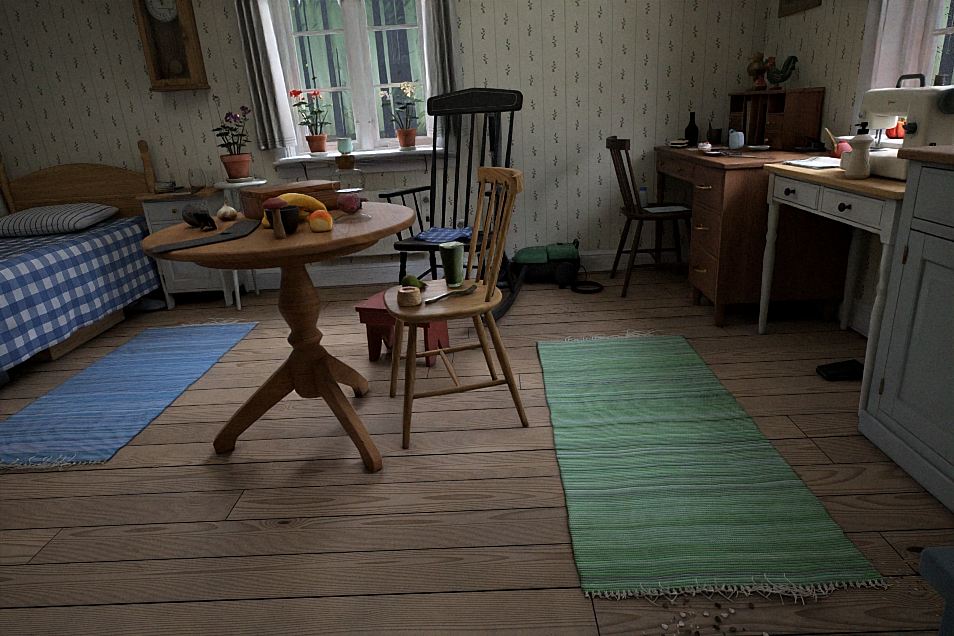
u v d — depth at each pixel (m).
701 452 1.822
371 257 3.860
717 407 2.077
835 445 1.824
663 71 3.461
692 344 2.628
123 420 2.266
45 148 3.667
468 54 3.449
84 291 2.957
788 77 3.047
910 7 2.347
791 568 1.361
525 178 3.677
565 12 3.368
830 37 2.754
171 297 3.641
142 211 3.725
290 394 2.402
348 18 3.478
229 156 3.313
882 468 1.700
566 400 2.196
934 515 1.505
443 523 1.594
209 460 1.967
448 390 1.959
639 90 3.497
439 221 3.774
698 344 2.624
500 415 2.131
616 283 3.563
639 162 3.633
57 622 1.354
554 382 2.344
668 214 3.150
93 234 3.144
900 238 1.661
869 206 1.840
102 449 2.068
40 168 3.708
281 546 1.548
